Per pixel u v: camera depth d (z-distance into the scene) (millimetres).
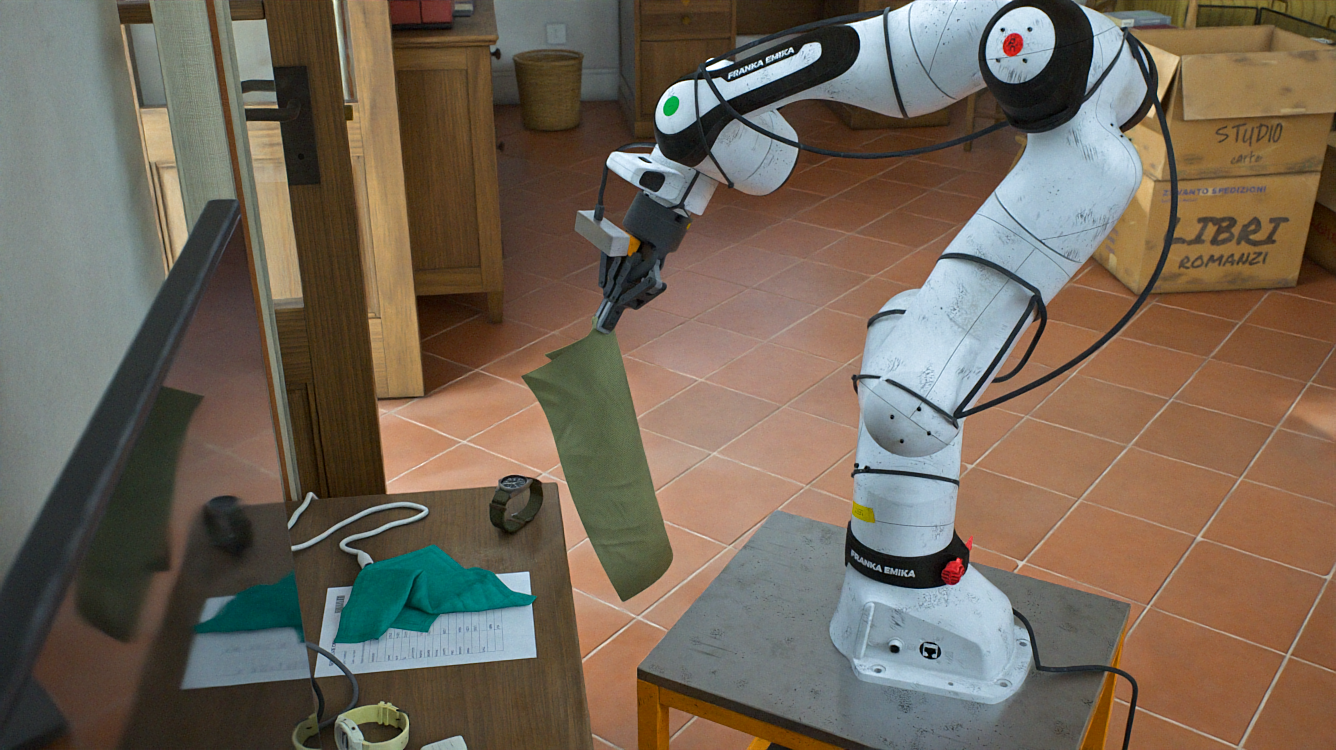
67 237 1366
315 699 1392
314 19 1723
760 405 3252
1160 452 3036
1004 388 3337
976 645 1400
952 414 1252
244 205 1602
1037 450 3045
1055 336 3627
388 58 2917
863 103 1367
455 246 3592
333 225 1844
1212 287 3916
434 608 1523
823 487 2894
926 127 5589
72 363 1355
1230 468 2969
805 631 1514
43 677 471
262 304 1728
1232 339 3607
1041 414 3207
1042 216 1218
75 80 1427
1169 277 3884
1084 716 1382
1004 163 5111
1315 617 2463
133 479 602
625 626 2444
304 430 1983
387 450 3048
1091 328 3676
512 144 5358
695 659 1468
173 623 656
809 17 5936
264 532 917
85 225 1429
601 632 2425
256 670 857
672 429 3141
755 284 3979
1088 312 3779
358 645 1474
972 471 2958
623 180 4917
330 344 1919
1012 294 1251
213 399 781
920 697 1410
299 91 1753
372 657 1455
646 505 1721
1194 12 4316
